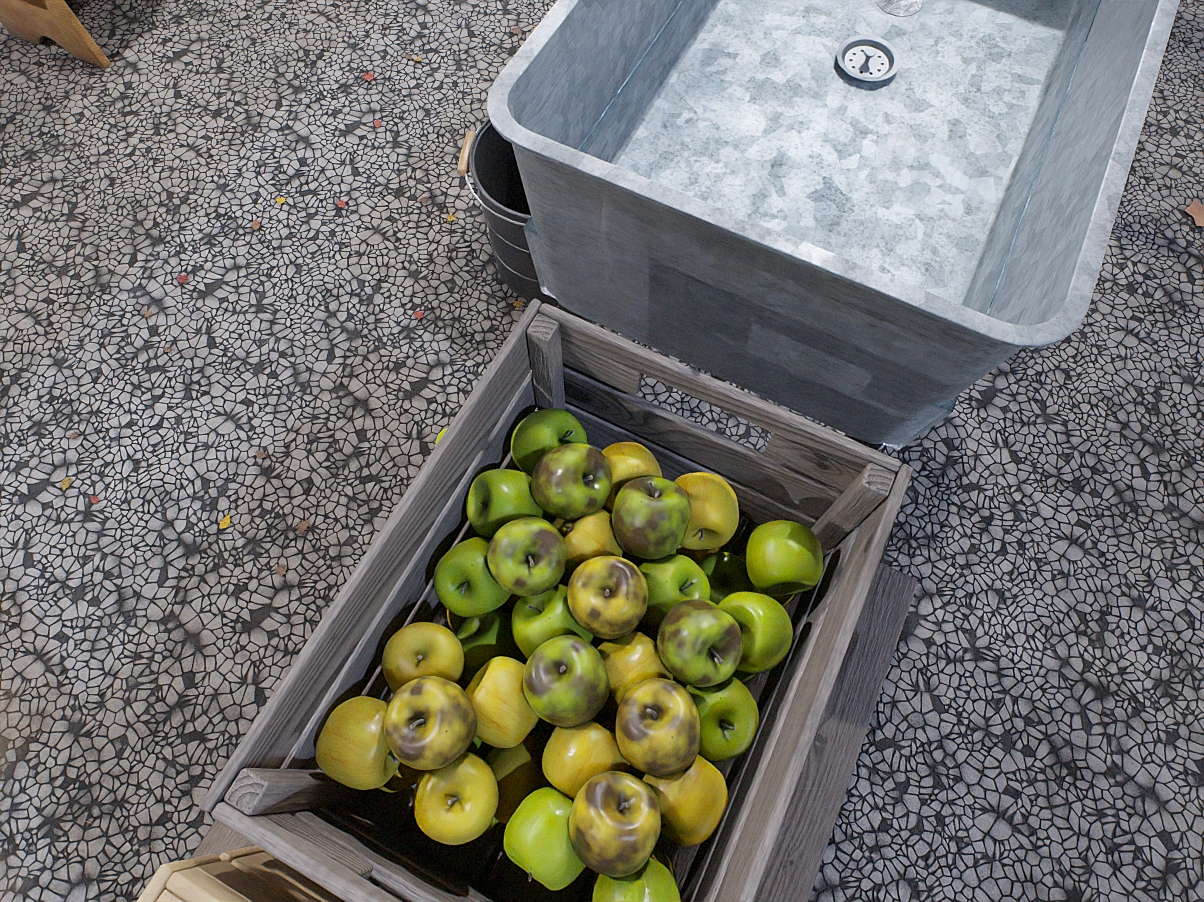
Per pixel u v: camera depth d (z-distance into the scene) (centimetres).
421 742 48.0
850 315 59.2
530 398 65.3
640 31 78.6
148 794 108.1
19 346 137.1
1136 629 119.7
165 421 131.5
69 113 159.8
